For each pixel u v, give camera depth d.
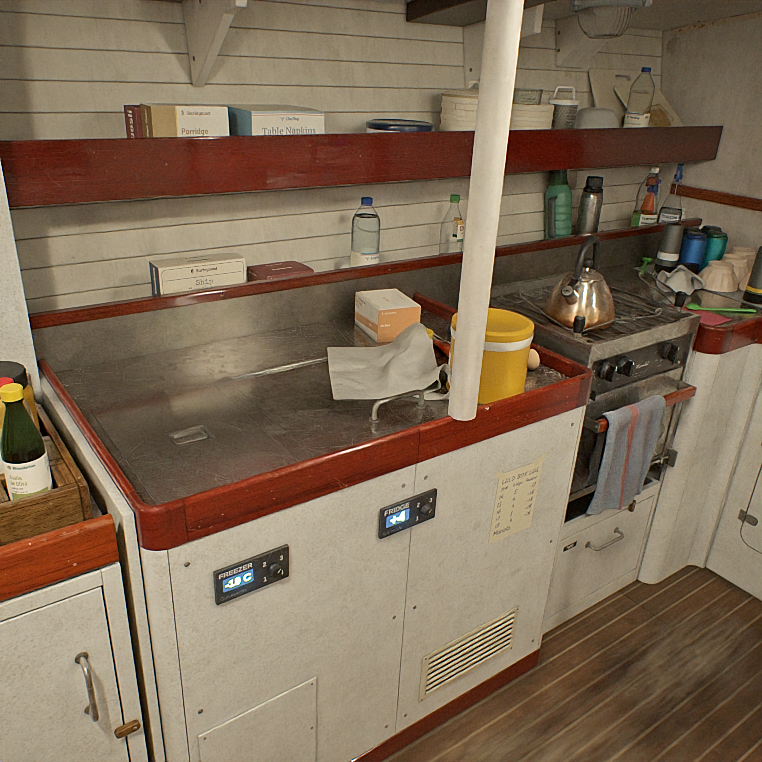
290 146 1.818
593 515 2.151
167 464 1.335
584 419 1.910
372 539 1.476
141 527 1.155
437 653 1.782
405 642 1.688
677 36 2.979
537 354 1.806
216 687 1.370
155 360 1.772
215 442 1.418
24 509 1.086
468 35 2.405
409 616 1.657
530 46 2.611
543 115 2.366
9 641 1.083
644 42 2.972
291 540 1.340
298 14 2.070
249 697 1.437
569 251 2.628
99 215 1.858
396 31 2.271
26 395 1.244
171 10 1.866
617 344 1.876
